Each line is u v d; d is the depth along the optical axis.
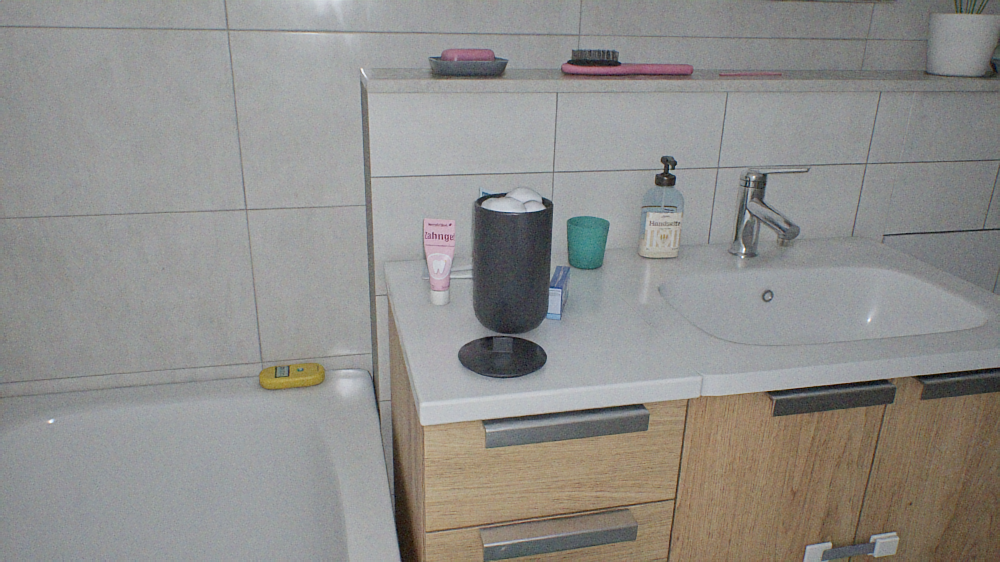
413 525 1.029
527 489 0.903
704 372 0.889
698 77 1.274
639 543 0.975
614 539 0.920
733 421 0.939
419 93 1.150
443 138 1.183
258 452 1.385
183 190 1.295
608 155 1.257
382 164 1.176
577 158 1.247
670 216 1.247
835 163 1.365
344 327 1.452
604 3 1.347
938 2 1.498
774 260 1.283
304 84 1.279
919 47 1.524
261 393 1.379
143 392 1.370
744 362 0.916
